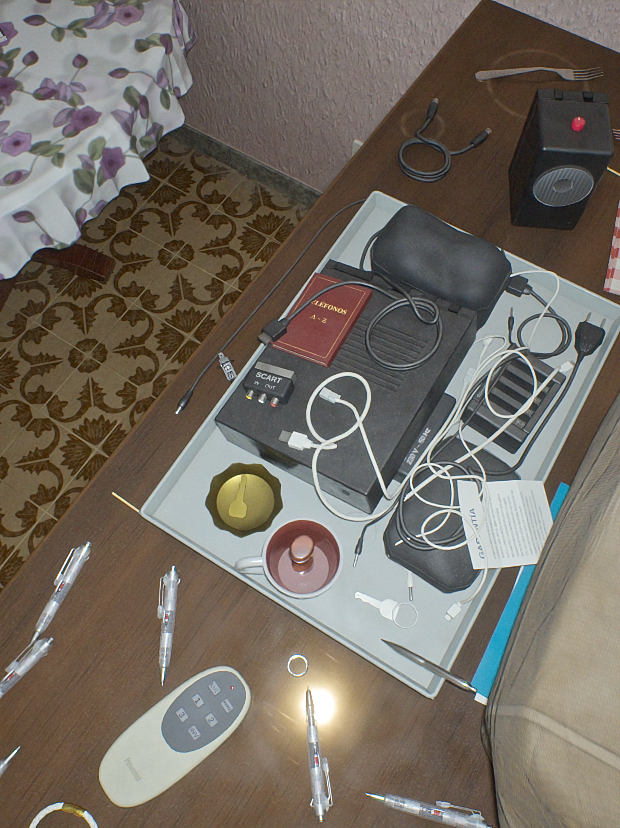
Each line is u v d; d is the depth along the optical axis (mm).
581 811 453
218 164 2188
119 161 1288
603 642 499
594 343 846
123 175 1323
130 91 1273
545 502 758
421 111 1037
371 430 725
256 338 884
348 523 774
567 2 1200
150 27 1350
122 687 720
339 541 699
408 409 729
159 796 680
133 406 1858
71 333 1948
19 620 747
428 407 756
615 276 911
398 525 720
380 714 708
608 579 518
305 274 922
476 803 675
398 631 728
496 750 527
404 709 710
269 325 788
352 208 965
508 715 519
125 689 719
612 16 1175
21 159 1226
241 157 2106
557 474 809
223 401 813
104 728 704
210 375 863
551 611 537
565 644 500
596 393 850
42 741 700
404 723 705
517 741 495
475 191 976
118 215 2111
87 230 2090
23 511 1744
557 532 624
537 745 478
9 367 1907
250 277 2018
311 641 737
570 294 883
